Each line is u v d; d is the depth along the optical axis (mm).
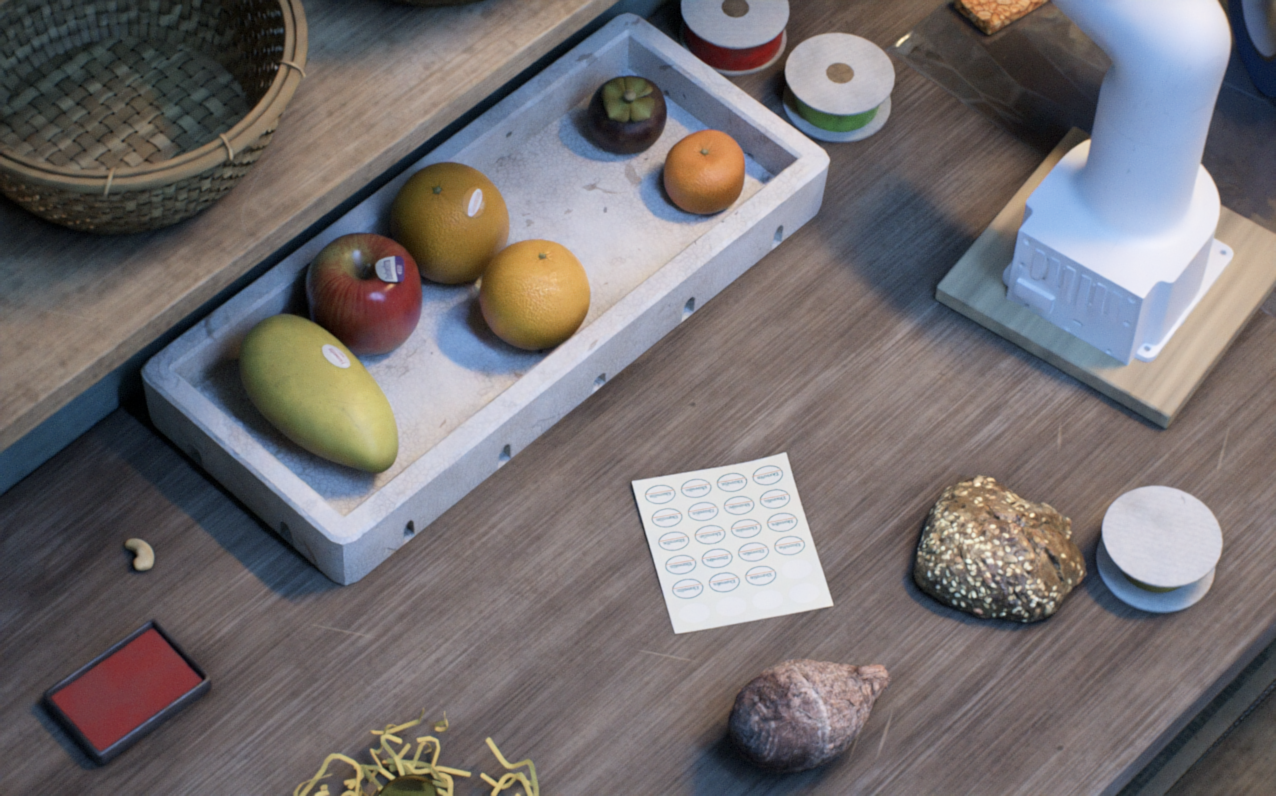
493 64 2088
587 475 2427
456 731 2294
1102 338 2483
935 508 2399
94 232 1987
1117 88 2368
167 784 2259
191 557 2371
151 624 2322
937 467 2443
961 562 2352
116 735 2269
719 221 2505
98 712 2279
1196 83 2332
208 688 2300
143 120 2045
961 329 2521
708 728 2303
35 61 2068
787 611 2363
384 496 2341
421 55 2090
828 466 2440
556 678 2322
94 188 1912
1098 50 2699
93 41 2083
